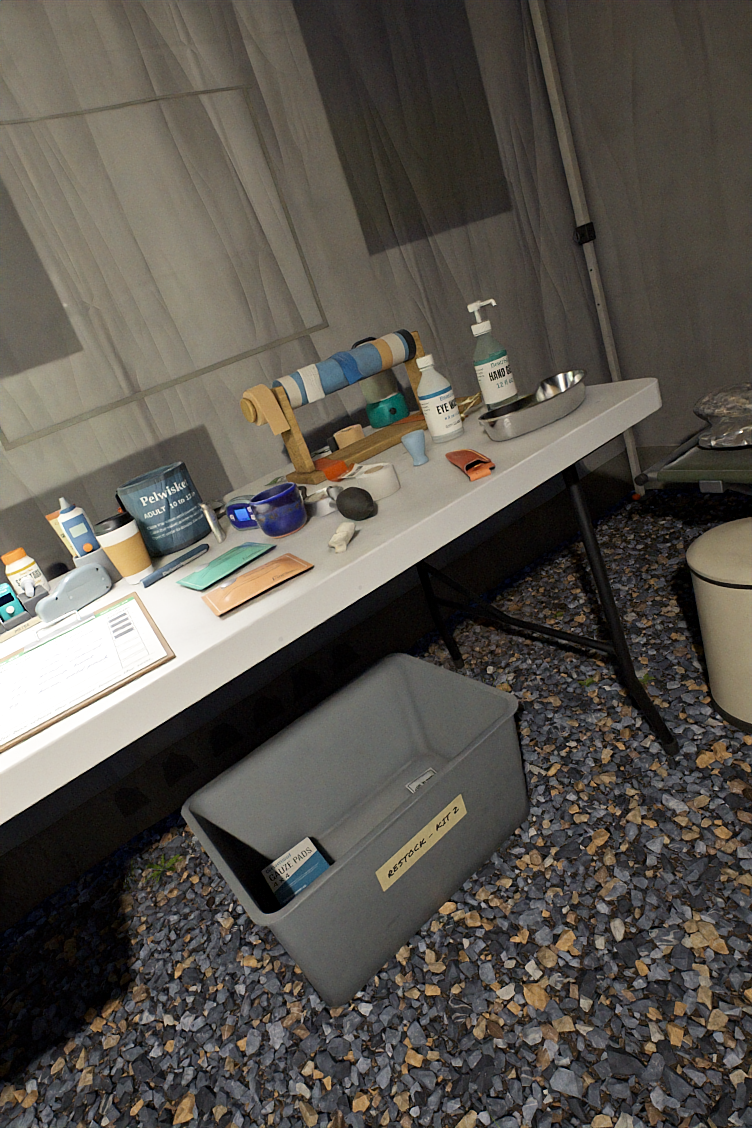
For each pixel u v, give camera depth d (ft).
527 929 3.214
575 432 2.756
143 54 4.237
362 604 5.777
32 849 4.495
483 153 5.908
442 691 4.195
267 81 4.751
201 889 4.292
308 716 4.228
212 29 4.481
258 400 3.519
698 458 4.545
